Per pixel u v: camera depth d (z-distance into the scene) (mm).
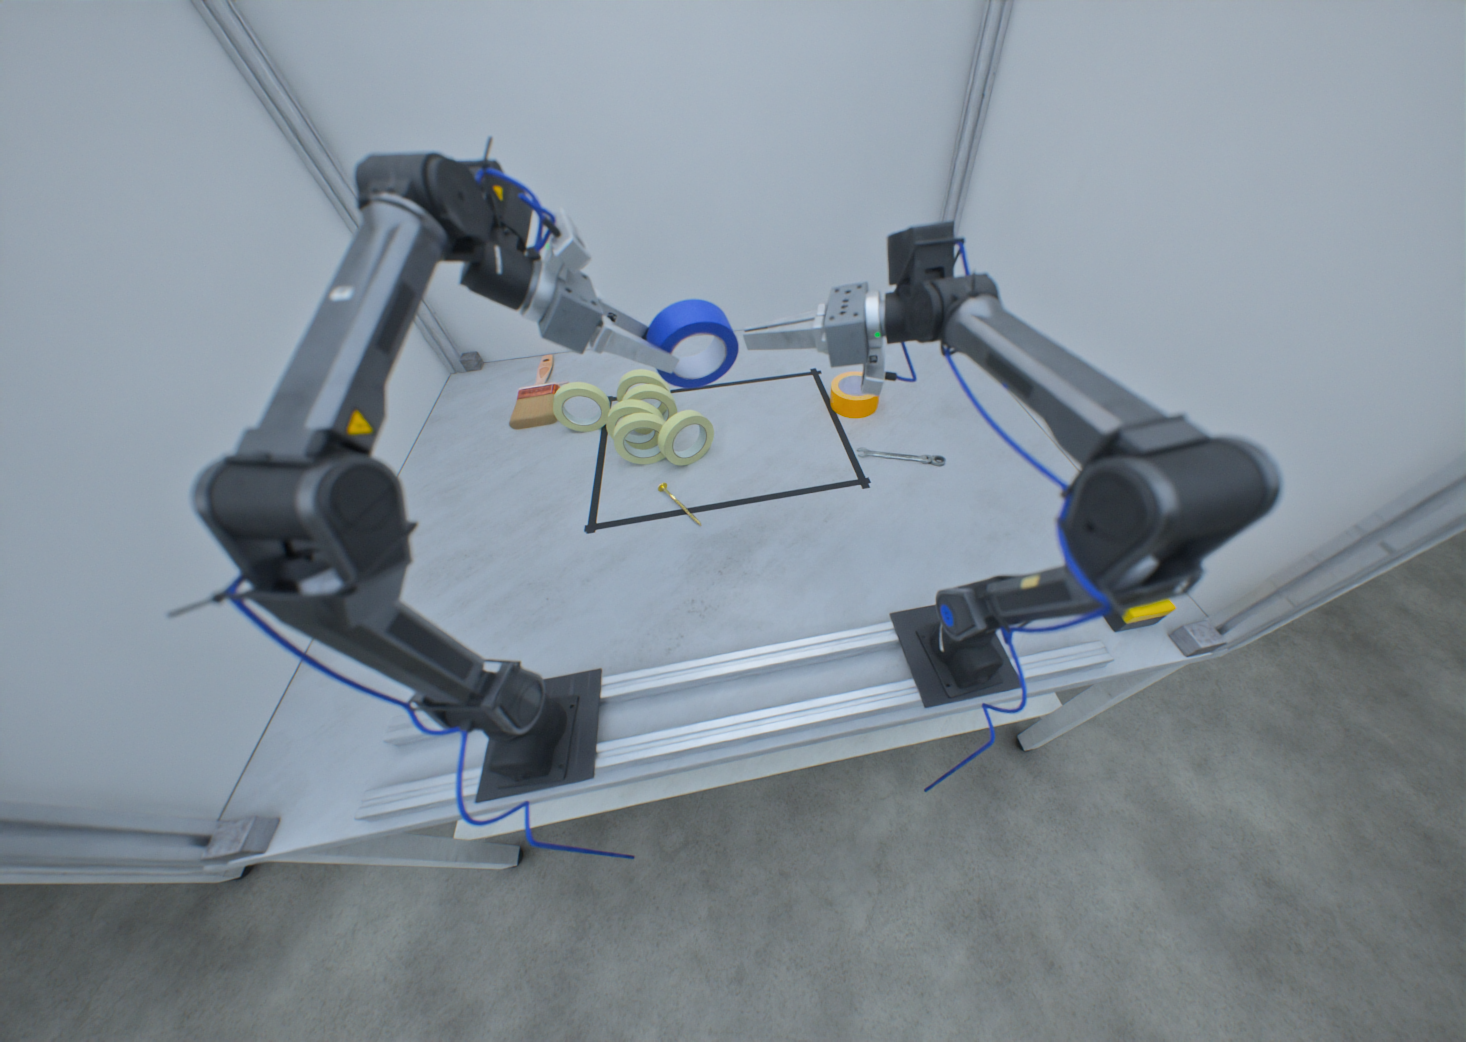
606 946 980
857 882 1034
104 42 576
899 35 894
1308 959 929
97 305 528
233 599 290
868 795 1143
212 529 282
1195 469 256
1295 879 1010
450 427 1054
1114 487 271
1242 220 559
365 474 298
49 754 439
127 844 453
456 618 729
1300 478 545
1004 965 939
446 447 1008
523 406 1057
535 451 988
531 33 805
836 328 510
